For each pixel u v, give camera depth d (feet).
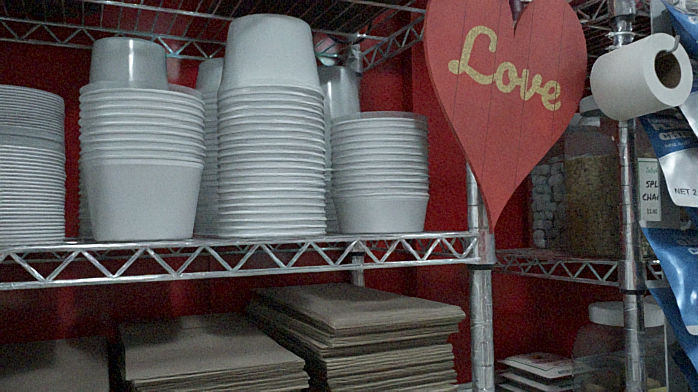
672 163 2.183
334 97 2.576
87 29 2.620
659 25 2.454
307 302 2.288
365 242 3.060
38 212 1.589
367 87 3.239
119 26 2.722
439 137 3.302
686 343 2.154
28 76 2.551
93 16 2.675
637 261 2.418
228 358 1.823
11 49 2.528
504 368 3.582
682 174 2.164
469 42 1.984
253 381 1.733
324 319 1.918
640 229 2.439
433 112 3.293
